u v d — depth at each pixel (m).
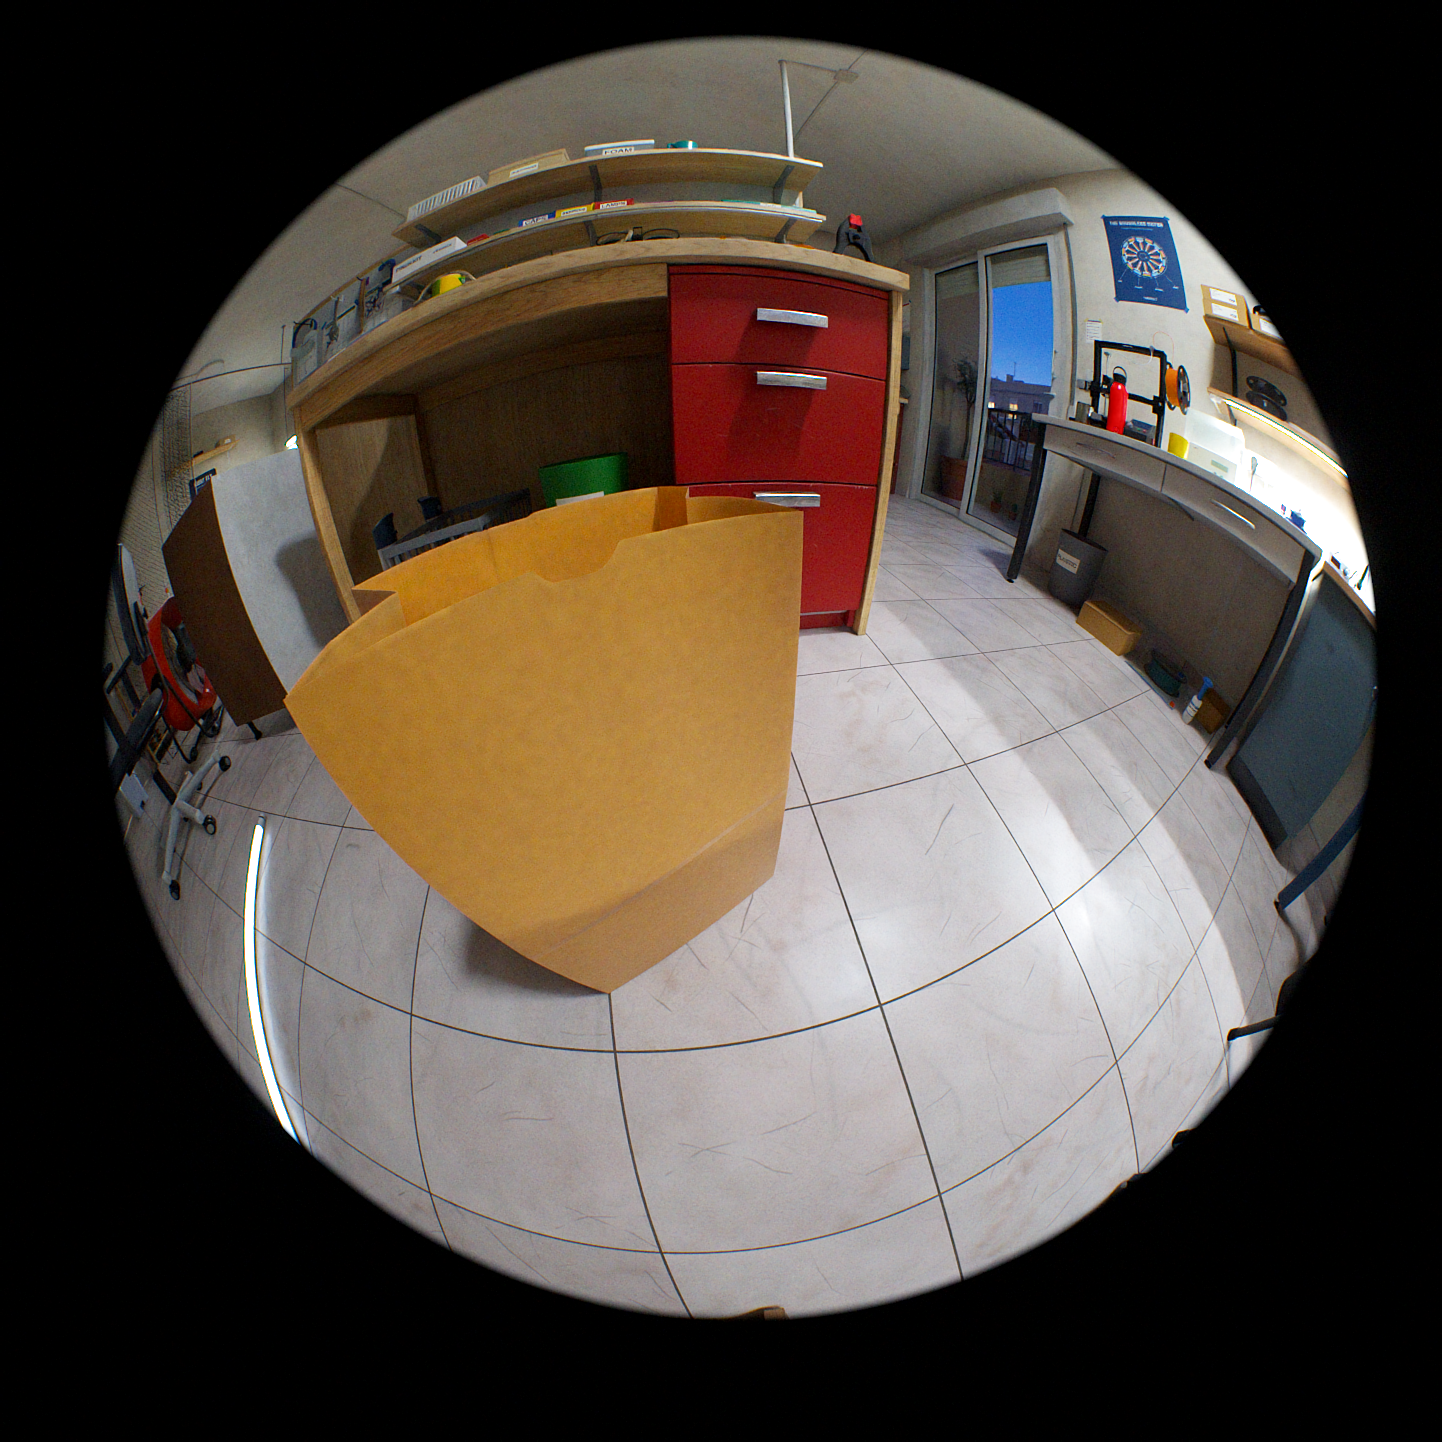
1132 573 0.988
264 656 0.413
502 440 0.894
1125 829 0.404
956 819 0.493
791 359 0.505
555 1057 0.232
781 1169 0.137
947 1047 0.235
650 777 0.210
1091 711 0.664
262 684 0.435
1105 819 0.434
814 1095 0.215
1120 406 0.532
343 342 0.367
